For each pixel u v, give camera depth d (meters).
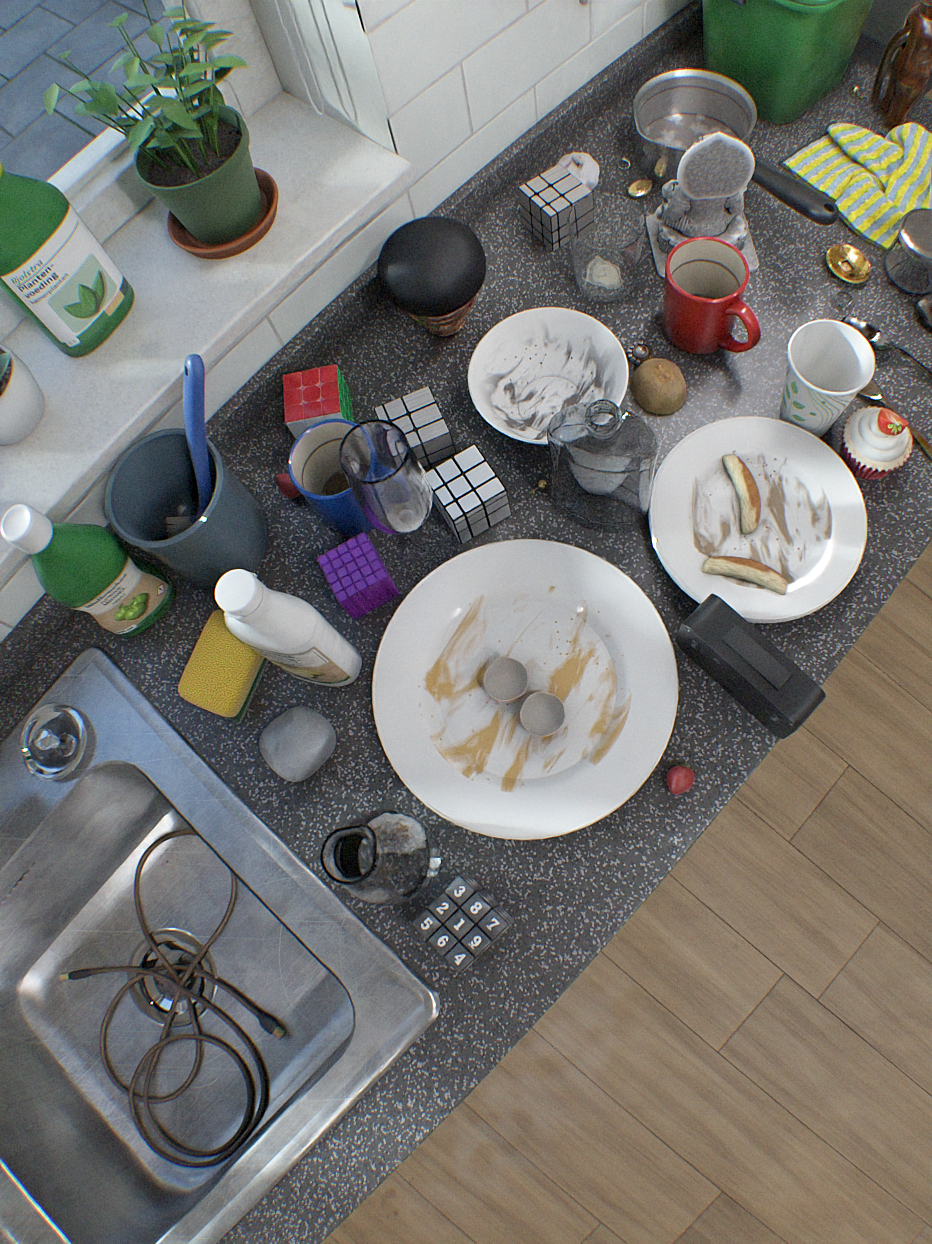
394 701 0.779
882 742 1.626
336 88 0.773
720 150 0.752
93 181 0.767
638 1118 1.482
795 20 0.784
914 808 1.585
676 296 0.793
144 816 0.946
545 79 0.886
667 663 0.763
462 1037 0.714
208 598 0.846
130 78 0.565
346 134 0.818
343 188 0.797
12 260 0.632
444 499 0.787
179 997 0.955
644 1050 1.516
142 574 0.783
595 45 0.905
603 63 0.942
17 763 0.816
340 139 0.817
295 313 0.855
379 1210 1.471
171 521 0.808
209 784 0.791
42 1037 0.913
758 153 0.938
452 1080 0.705
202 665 0.789
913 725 1.628
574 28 0.855
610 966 1.564
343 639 0.750
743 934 1.556
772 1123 1.455
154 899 0.958
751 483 0.801
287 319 0.852
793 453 0.808
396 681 0.784
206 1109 0.887
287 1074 0.890
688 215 0.854
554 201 0.871
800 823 1.601
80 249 0.682
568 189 0.874
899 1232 1.368
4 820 0.801
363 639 0.819
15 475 0.744
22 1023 0.910
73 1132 0.825
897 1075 1.453
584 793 0.743
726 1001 1.526
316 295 0.861
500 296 0.910
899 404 0.835
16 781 0.811
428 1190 1.476
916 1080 1.447
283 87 0.842
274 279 0.773
